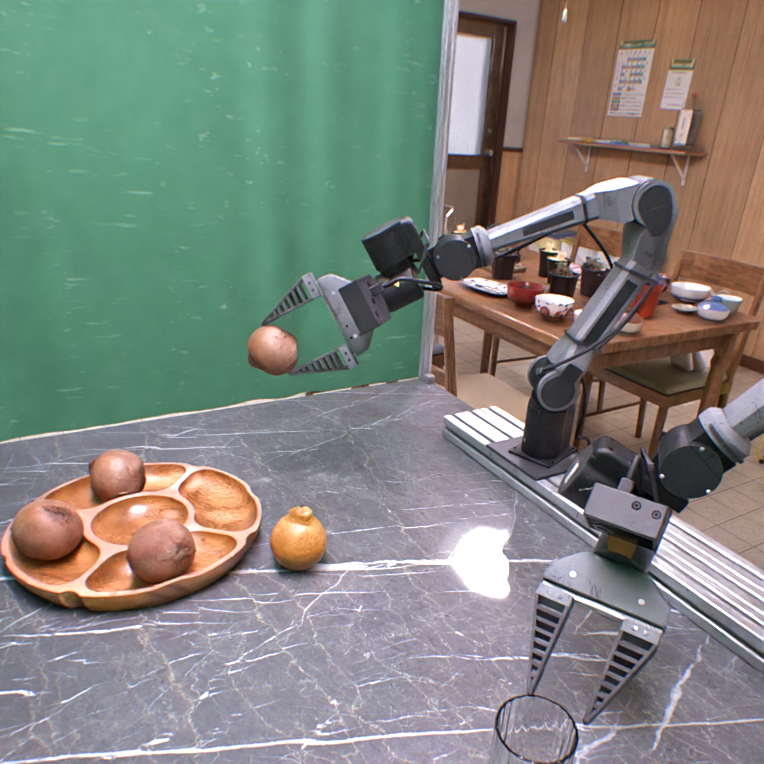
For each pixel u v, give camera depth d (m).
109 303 1.062
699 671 0.712
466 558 0.866
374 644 0.713
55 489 0.883
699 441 0.594
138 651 0.679
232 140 1.064
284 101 1.077
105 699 0.623
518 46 4.989
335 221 1.207
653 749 0.617
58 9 0.879
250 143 1.079
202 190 1.064
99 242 1.019
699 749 0.621
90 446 1.065
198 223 1.081
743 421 0.577
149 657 0.673
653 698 0.673
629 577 0.612
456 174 5.277
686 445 0.592
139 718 0.606
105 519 0.851
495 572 0.843
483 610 0.776
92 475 0.874
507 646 0.725
